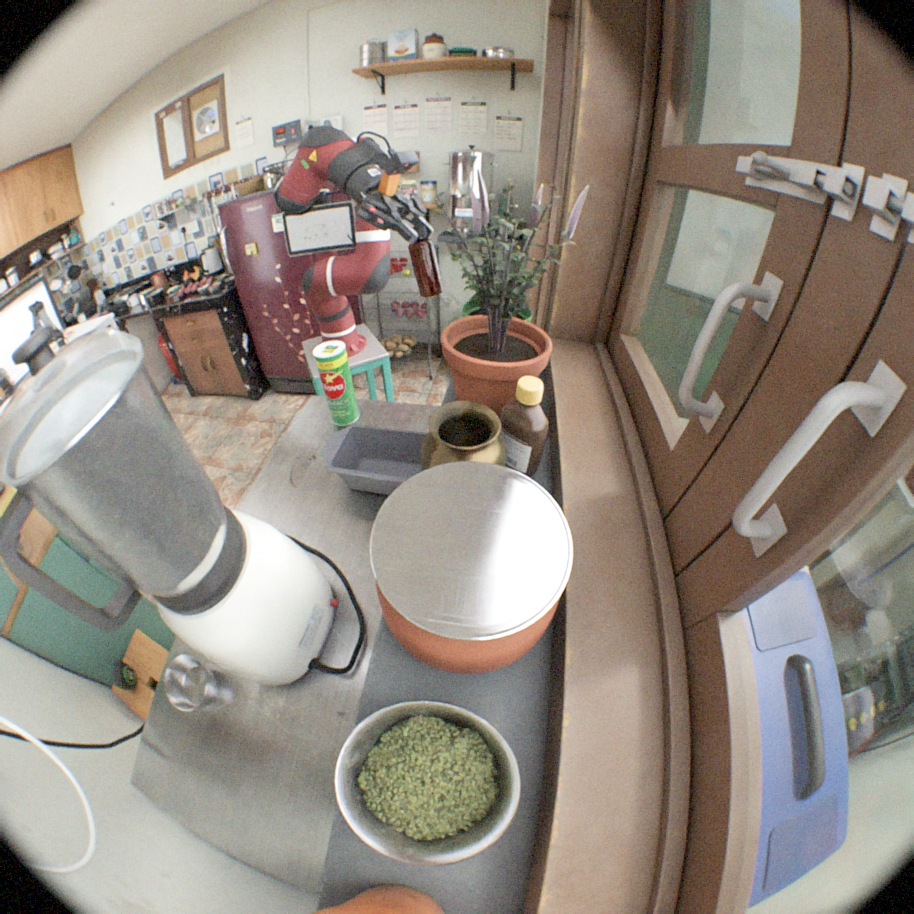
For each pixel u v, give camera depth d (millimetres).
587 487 347
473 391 409
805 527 127
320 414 756
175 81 776
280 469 637
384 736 201
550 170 1082
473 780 176
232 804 227
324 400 793
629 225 402
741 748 122
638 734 181
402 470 641
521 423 358
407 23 792
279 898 129
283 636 312
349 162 422
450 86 1096
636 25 168
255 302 1556
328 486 613
